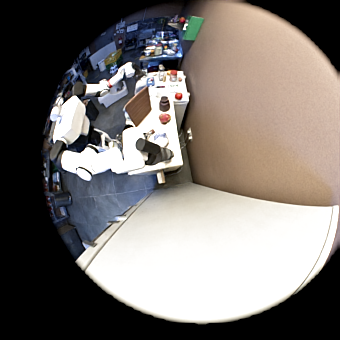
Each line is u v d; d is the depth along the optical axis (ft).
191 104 3.492
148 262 0.377
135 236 0.704
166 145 2.327
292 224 0.432
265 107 0.957
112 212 3.669
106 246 0.382
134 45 4.663
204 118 2.669
